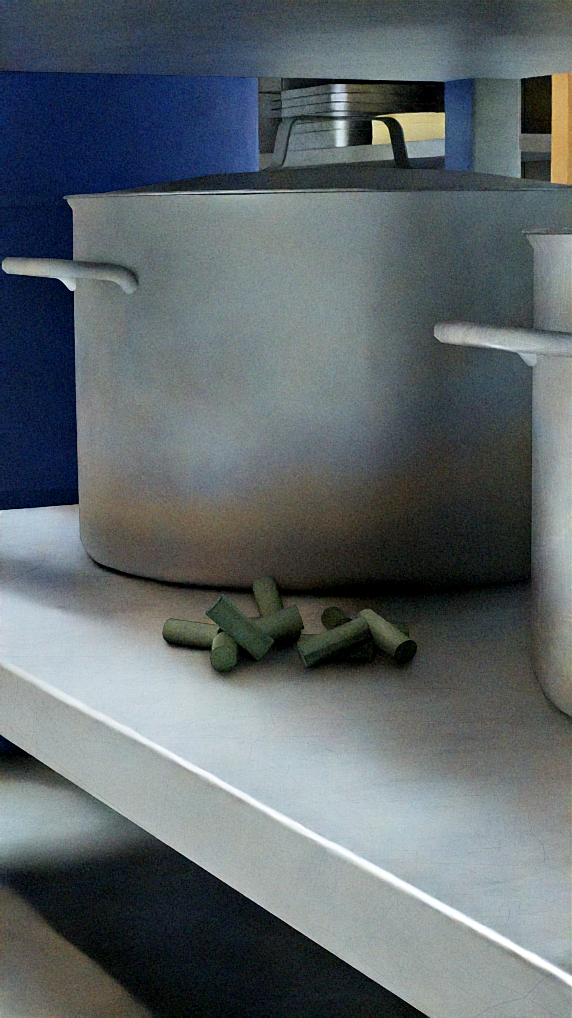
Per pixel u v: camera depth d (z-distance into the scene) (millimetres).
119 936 1096
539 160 4280
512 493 1013
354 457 986
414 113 4211
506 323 998
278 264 978
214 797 672
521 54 1216
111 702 784
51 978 1036
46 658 866
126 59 1215
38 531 1229
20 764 1450
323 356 980
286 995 1009
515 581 1037
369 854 590
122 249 1026
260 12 958
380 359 980
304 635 854
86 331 1070
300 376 983
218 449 1002
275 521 996
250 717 757
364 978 1030
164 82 1438
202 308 996
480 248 986
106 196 1031
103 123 1413
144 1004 999
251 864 650
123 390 1037
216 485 1005
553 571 737
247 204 978
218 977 1034
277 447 991
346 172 1033
